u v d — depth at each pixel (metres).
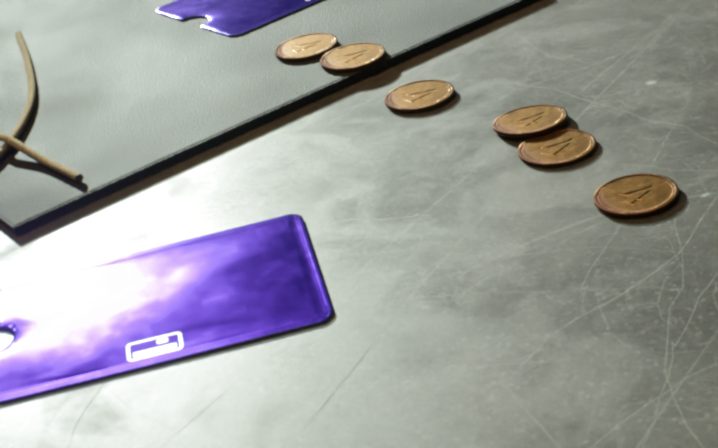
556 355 0.340
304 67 0.518
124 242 0.425
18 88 0.546
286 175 0.449
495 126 0.452
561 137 0.440
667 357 0.332
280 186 0.443
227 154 0.470
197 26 0.575
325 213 0.422
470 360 0.344
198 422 0.337
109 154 0.477
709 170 0.410
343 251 0.401
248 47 0.545
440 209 0.414
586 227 0.392
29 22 0.616
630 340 0.341
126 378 0.359
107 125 0.499
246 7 0.583
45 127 0.507
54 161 0.471
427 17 0.543
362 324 0.366
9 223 0.441
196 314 0.380
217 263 0.403
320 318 0.370
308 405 0.337
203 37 0.563
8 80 0.556
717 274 0.361
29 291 0.405
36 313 0.393
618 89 0.468
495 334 0.352
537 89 0.477
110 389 0.355
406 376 0.342
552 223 0.397
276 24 0.562
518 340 0.348
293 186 0.441
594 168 0.422
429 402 0.331
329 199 0.430
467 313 0.363
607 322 0.349
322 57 0.519
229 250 0.409
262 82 0.512
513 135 0.444
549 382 0.331
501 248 0.389
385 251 0.397
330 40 0.533
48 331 0.383
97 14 0.610
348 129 0.472
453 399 0.331
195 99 0.507
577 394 0.325
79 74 0.549
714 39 0.492
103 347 0.371
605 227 0.390
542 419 0.319
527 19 0.534
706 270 0.363
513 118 0.456
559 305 0.359
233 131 0.480
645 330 0.344
